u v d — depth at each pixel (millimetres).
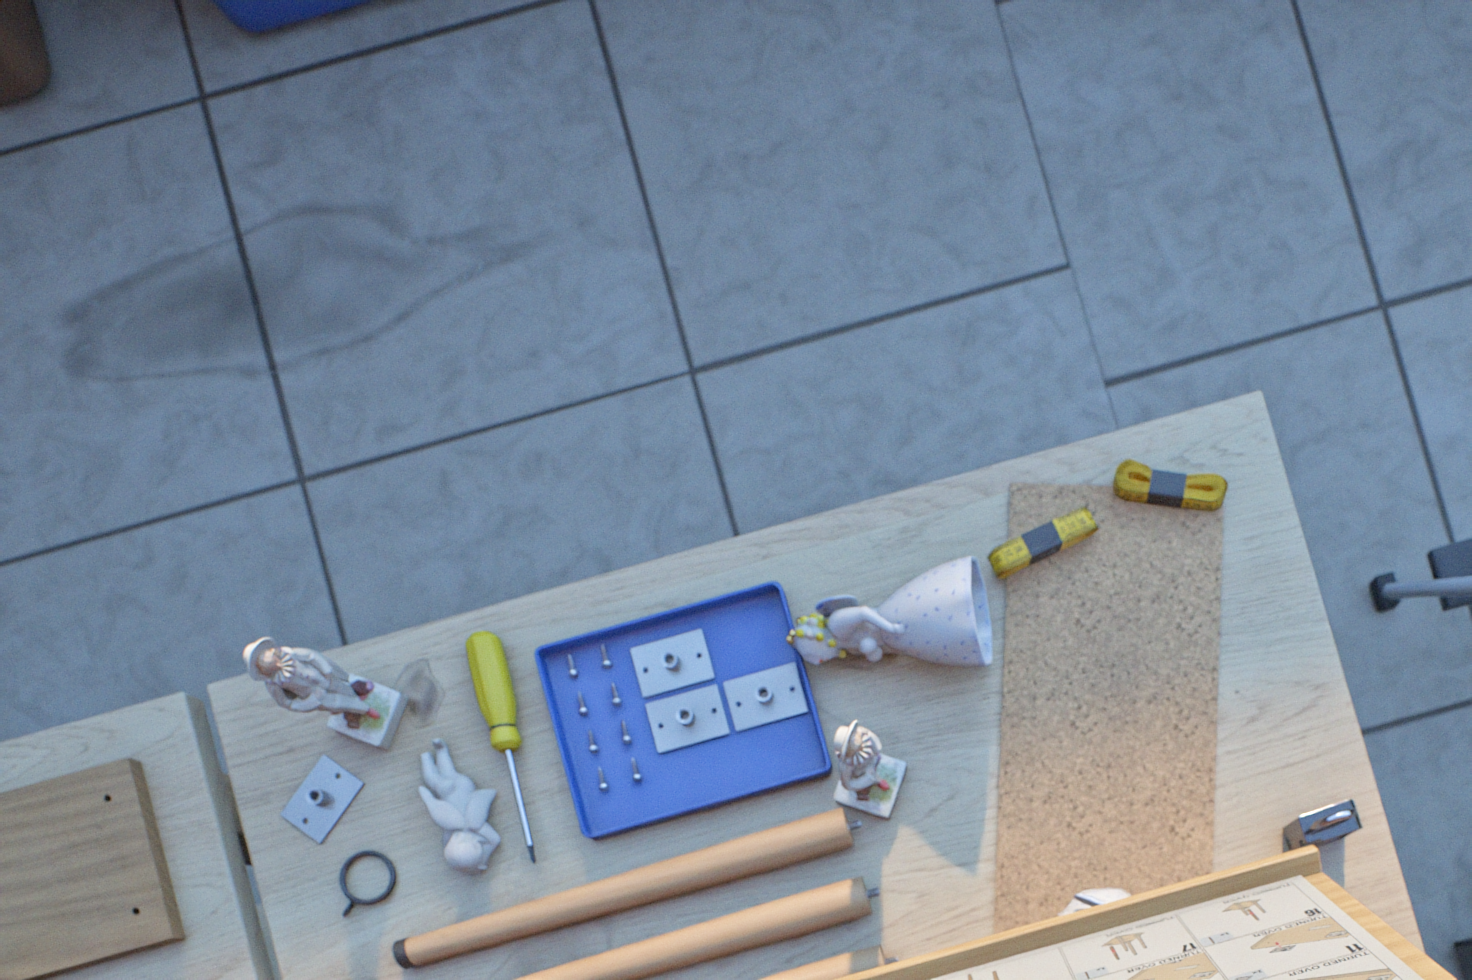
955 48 1884
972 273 1873
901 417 1865
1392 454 1860
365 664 1086
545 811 1081
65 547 1866
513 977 1076
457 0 1892
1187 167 1876
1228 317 1868
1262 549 1086
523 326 1873
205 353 1874
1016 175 1878
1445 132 1877
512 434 1867
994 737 1081
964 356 1868
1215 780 1079
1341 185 1874
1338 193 1874
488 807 1068
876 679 1083
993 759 1080
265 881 1080
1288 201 1874
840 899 1043
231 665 1857
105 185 1883
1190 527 1083
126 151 1885
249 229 1881
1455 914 1836
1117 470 1063
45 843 1064
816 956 1075
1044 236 1875
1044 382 1866
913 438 1864
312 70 1890
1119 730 1077
